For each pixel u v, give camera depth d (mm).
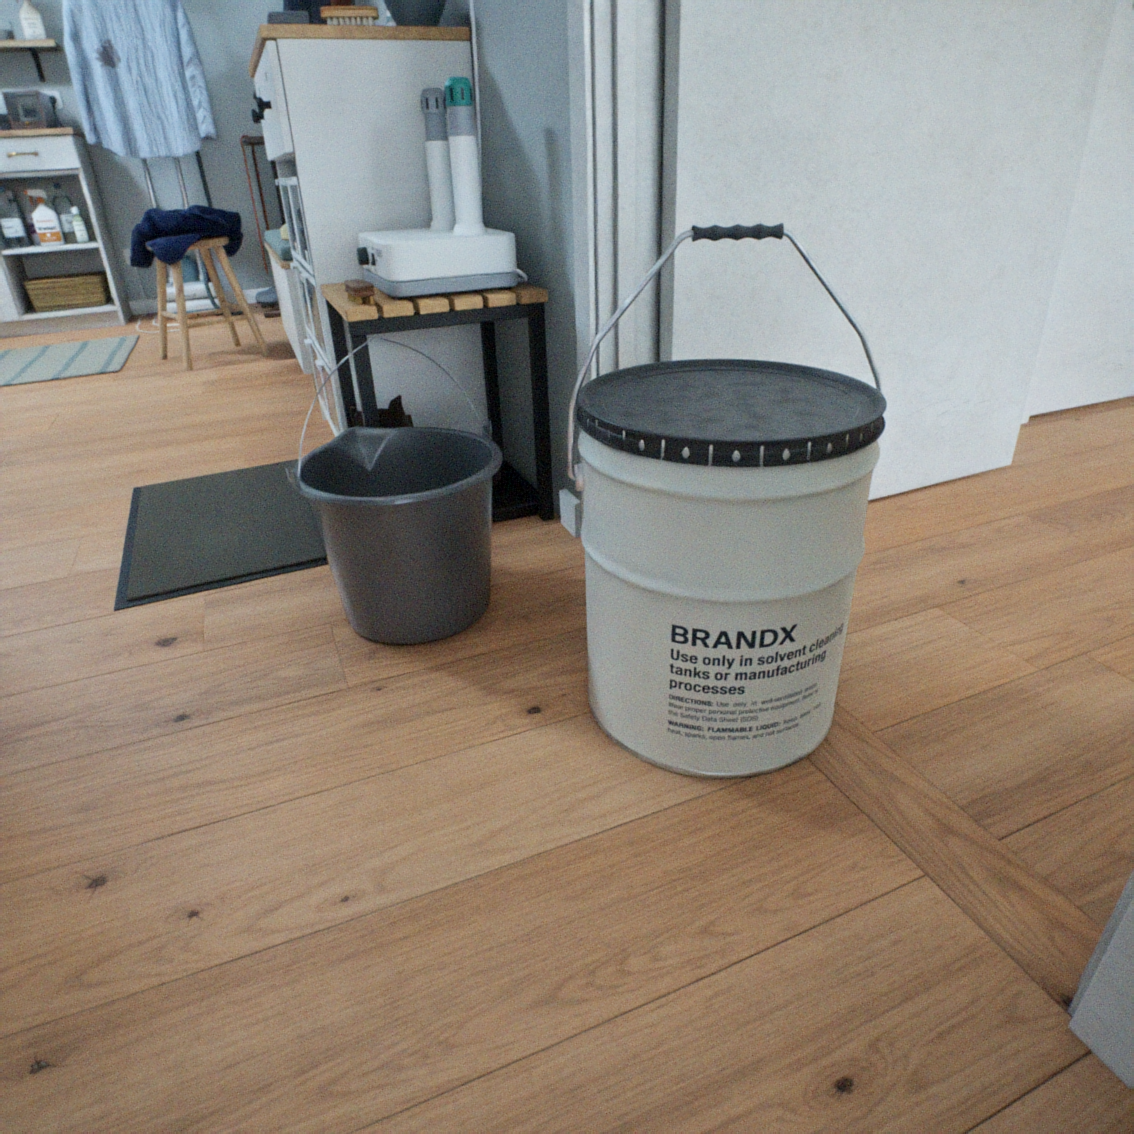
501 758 905
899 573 1275
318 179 1421
